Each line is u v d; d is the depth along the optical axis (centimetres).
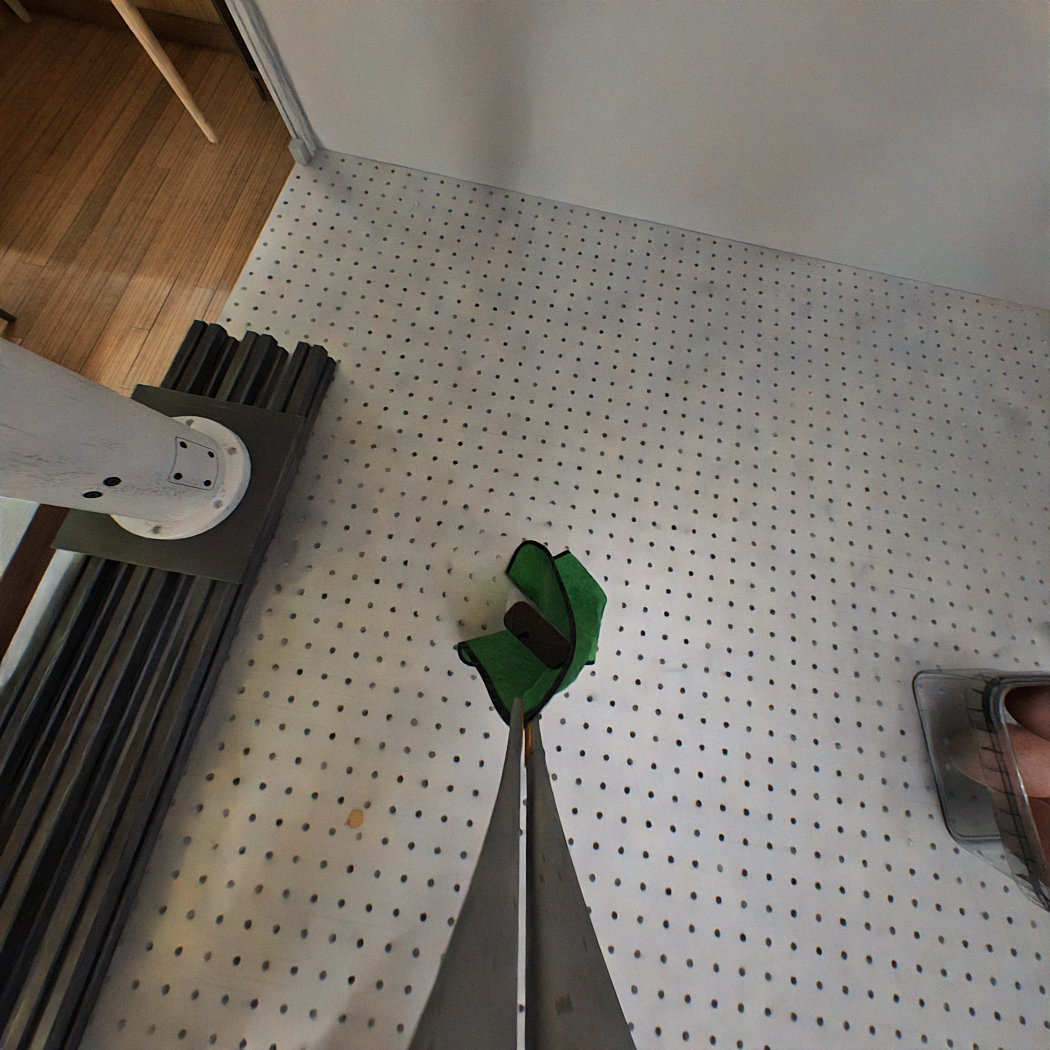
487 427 36.7
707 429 38.5
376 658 30.7
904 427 40.4
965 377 42.8
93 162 129.2
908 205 38.4
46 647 27.0
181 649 27.2
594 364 39.5
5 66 137.1
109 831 24.3
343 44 34.6
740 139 35.8
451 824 28.2
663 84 33.1
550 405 38.3
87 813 26.1
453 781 28.9
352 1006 25.2
